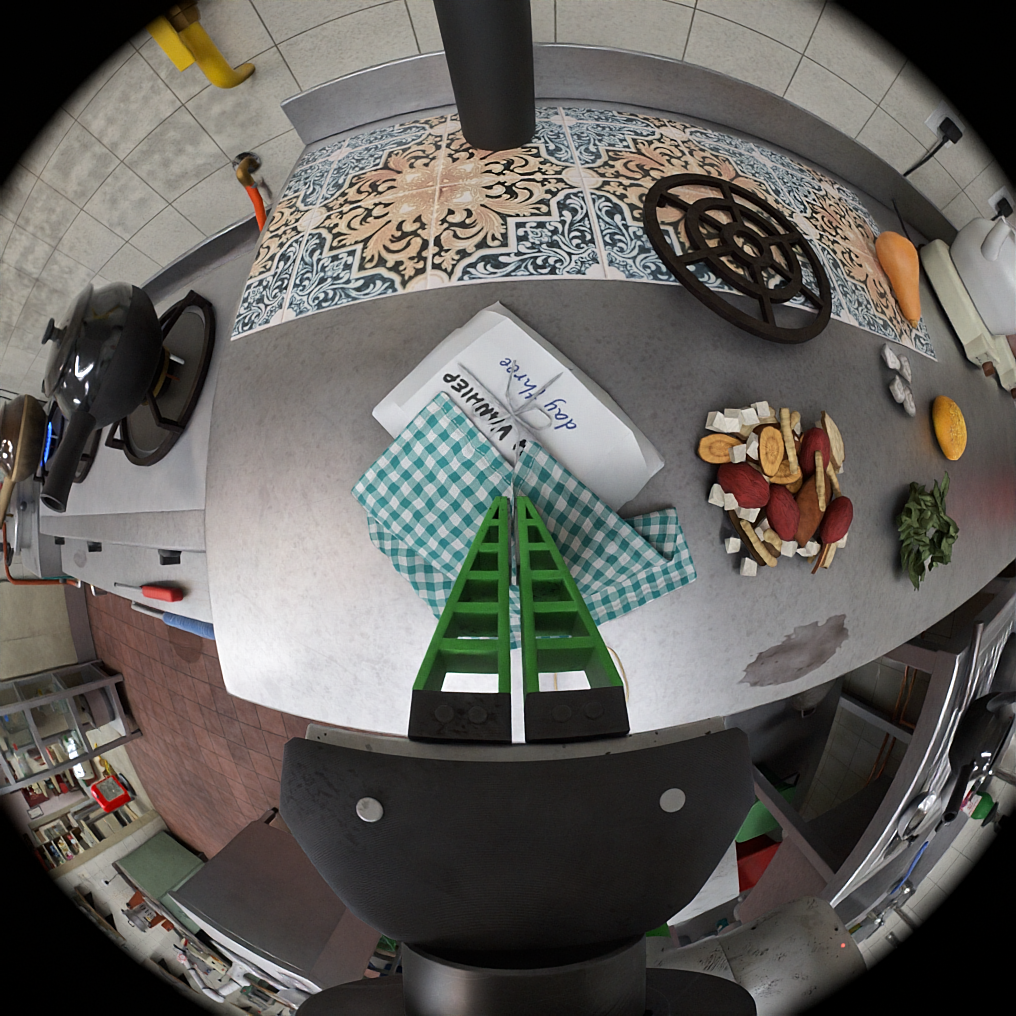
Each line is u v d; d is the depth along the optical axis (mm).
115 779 1051
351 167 254
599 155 235
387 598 221
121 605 1210
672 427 217
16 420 214
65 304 270
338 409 232
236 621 228
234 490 235
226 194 306
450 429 188
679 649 207
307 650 222
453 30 94
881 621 191
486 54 121
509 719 75
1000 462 169
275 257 249
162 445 320
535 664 86
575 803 55
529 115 200
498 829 51
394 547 216
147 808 1130
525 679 85
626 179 232
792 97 133
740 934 99
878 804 291
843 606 197
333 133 264
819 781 776
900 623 188
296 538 228
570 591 105
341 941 434
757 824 612
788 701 829
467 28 92
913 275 159
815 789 776
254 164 271
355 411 231
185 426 333
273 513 231
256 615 227
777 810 458
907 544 188
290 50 105
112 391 218
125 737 995
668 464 215
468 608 101
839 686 810
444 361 196
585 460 183
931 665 209
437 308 232
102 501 345
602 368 222
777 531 183
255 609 227
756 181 225
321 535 227
